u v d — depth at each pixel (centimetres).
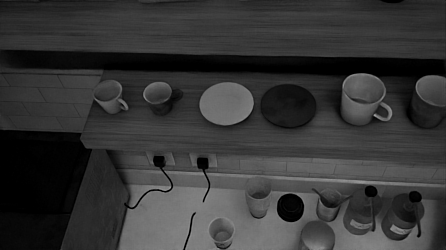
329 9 67.7
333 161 132.0
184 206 147.9
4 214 106.8
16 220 105.7
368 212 126.9
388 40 63.3
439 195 141.1
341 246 136.8
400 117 91.4
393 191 141.5
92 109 97.6
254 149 90.4
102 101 91.5
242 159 135.8
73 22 69.4
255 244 138.7
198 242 140.2
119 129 93.8
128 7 70.8
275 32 65.4
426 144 87.2
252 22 67.0
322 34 64.5
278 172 140.4
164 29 67.2
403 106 93.0
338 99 95.2
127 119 95.3
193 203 148.3
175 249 139.3
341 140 88.9
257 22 66.9
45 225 104.5
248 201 134.3
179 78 101.6
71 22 69.4
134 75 103.0
